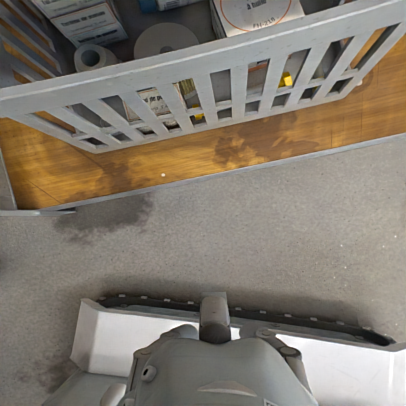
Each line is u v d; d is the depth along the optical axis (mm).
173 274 617
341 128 481
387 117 476
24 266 643
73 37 474
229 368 132
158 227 622
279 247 600
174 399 118
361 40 311
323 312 590
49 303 636
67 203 514
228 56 274
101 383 463
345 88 435
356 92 481
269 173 607
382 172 589
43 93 278
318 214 596
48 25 500
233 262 607
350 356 456
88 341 501
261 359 136
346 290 588
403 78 476
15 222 648
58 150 519
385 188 588
